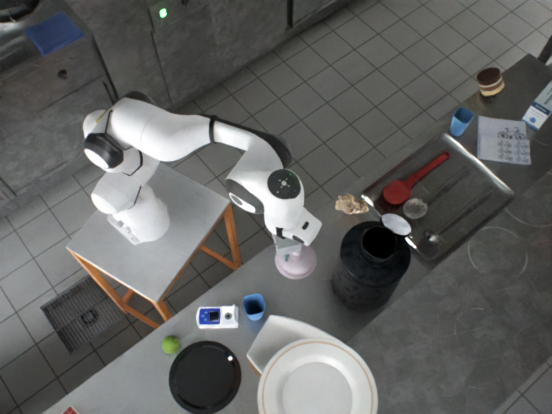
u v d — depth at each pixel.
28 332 2.665
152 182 2.079
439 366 1.344
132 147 1.383
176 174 2.095
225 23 2.837
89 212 2.949
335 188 3.018
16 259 2.830
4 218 2.932
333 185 3.026
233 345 1.744
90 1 2.395
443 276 1.446
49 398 2.532
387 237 1.714
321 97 3.289
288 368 1.243
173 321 1.777
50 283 2.774
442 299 1.418
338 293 1.787
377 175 2.017
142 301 2.735
